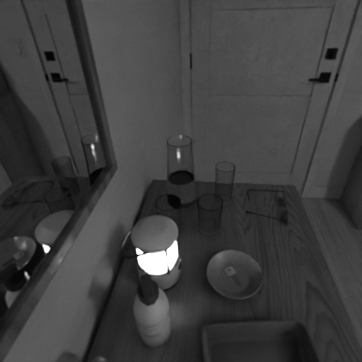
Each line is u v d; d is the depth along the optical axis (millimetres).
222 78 1706
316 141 1879
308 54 1570
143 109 826
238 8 1466
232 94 1759
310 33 1507
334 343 474
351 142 1855
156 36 965
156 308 420
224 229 715
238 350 465
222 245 669
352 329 493
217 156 2054
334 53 1536
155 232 498
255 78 1684
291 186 867
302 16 1463
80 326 468
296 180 2093
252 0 1438
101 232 543
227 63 1650
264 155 2004
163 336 461
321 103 1720
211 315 522
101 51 509
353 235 1812
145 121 856
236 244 670
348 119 1762
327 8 1430
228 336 480
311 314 518
